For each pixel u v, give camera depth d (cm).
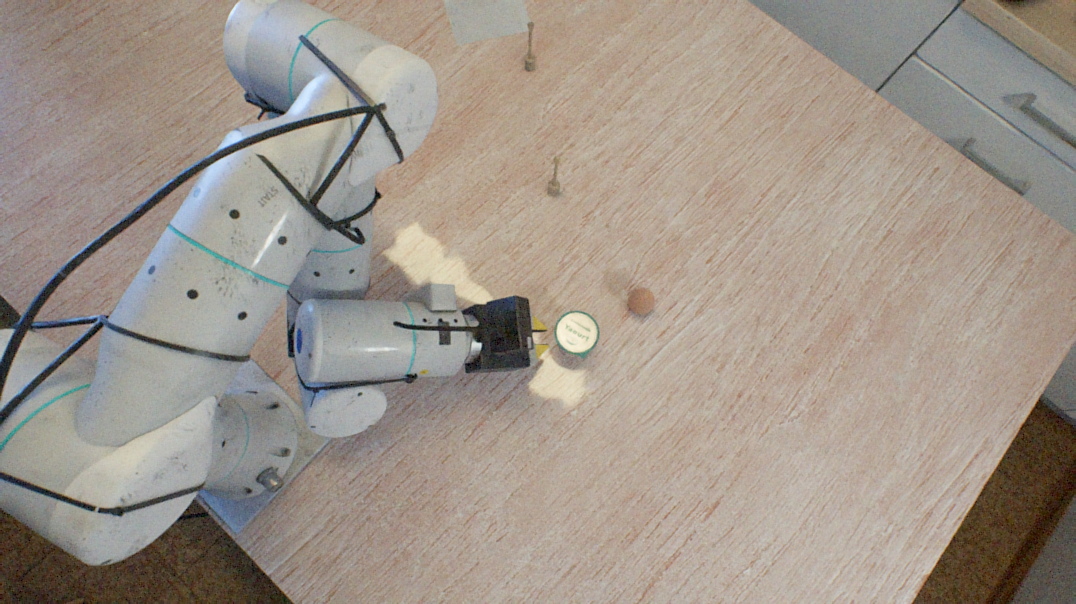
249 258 45.1
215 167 45.0
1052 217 124.4
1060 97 106.6
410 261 93.2
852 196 100.2
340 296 69.5
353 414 71.0
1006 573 159.9
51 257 90.6
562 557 82.3
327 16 50.2
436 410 87.0
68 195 93.4
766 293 94.6
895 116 105.0
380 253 93.3
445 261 93.5
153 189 94.4
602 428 87.5
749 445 87.8
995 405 91.3
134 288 44.3
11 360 38.5
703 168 100.3
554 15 107.4
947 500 87.0
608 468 85.9
